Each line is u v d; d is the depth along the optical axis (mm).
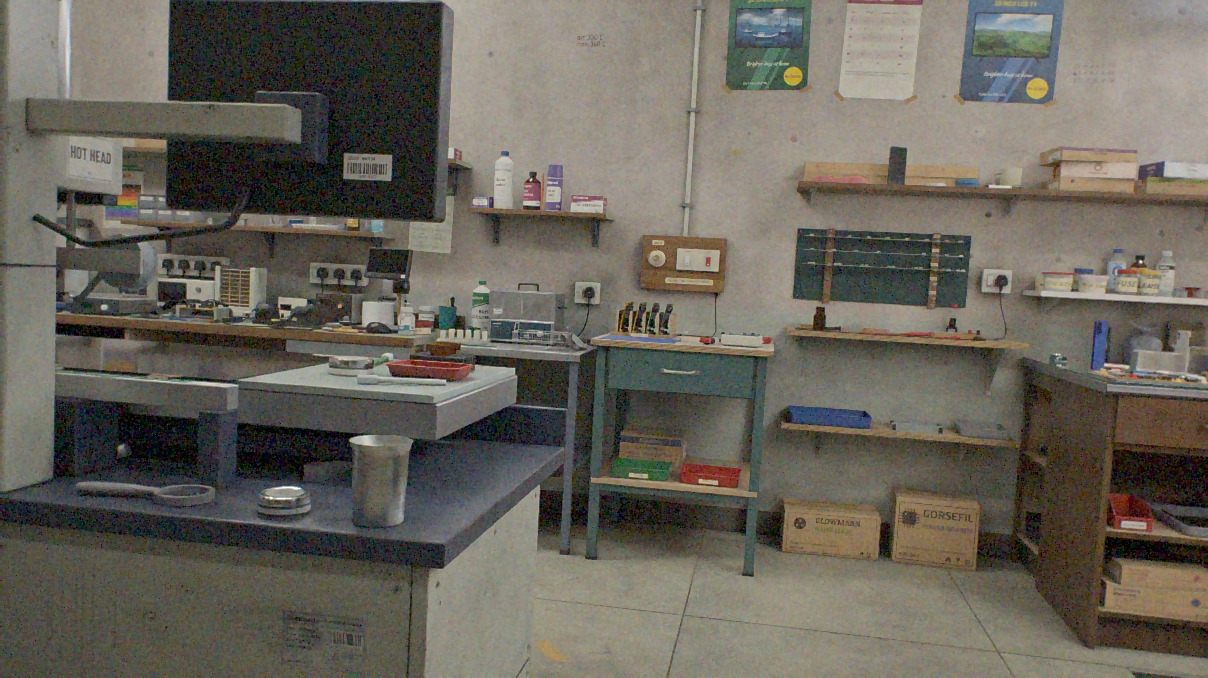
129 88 4303
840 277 3809
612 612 2933
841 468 3862
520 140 4007
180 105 1100
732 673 2527
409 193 1127
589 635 2737
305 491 1143
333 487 1262
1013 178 3580
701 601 3078
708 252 3843
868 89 3750
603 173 3955
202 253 4293
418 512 1158
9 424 1142
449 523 1116
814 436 3873
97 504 1118
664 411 3973
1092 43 3602
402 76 1119
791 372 3873
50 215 1184
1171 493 3304
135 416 1393
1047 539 3306
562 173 3881
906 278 3766
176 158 1176
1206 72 3542
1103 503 2818
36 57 1146
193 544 1100
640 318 3790
